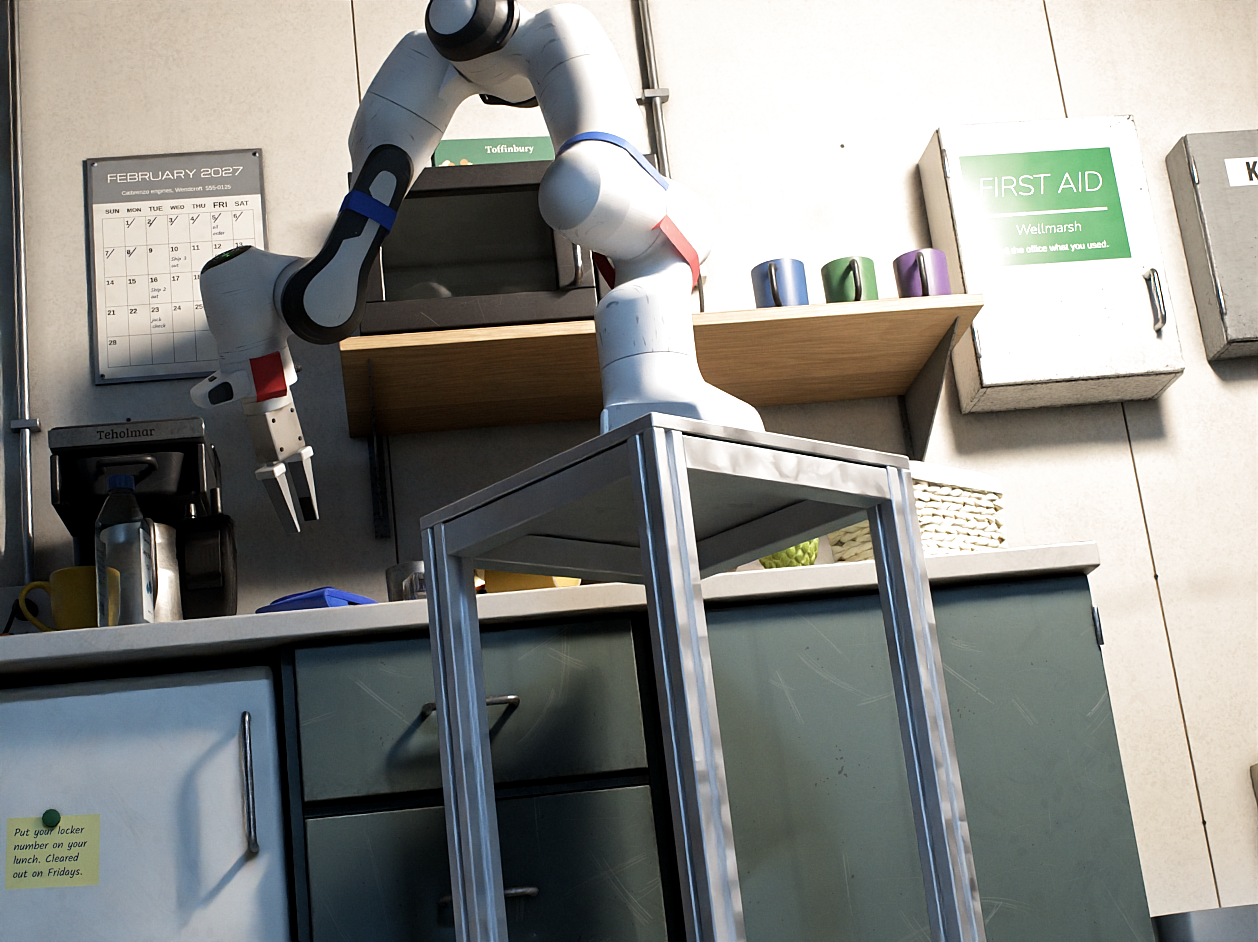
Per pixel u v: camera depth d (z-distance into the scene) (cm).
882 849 249.1
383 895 241.6
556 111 235.9
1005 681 257.1
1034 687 257.2
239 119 335.9
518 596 252.2
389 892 241.8
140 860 243.6
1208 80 356.0
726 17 350.6
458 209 305.3
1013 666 257.8
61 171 330.0
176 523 292.2
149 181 330.2
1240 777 318.3
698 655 192.2
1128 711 319.9
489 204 304.9
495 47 240.5
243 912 242.9
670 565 193.2
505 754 248.1
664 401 217.0
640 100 344.2
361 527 316.9
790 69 348.8
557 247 293.5
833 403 330.9
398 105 248.7
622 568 238.1
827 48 350.7
